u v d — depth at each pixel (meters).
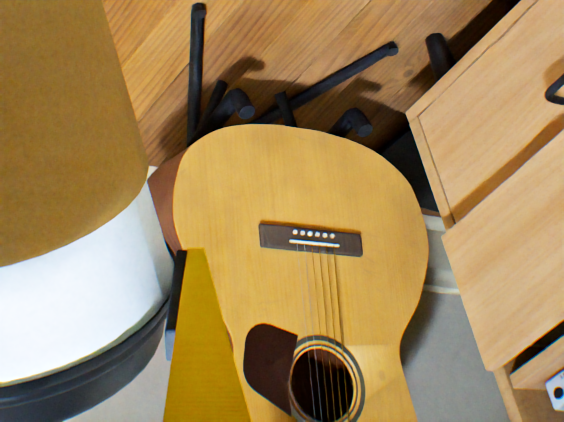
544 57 1.760
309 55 1.969
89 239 0.236
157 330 0.251
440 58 1.970
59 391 0.236
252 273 1.742
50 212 0.229
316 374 1.855
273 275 1.758
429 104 1.916
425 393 2.181
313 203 1.834
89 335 0.237
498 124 1.802
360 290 1.823
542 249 1.654
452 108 1.875
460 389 2.233
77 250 0.234
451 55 1.978
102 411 1.808
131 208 0.246
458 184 1.839
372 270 1.846
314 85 2.017
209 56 1.917
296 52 1.956
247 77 1.973
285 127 1.854
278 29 1.908
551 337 1.761
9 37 0.221
